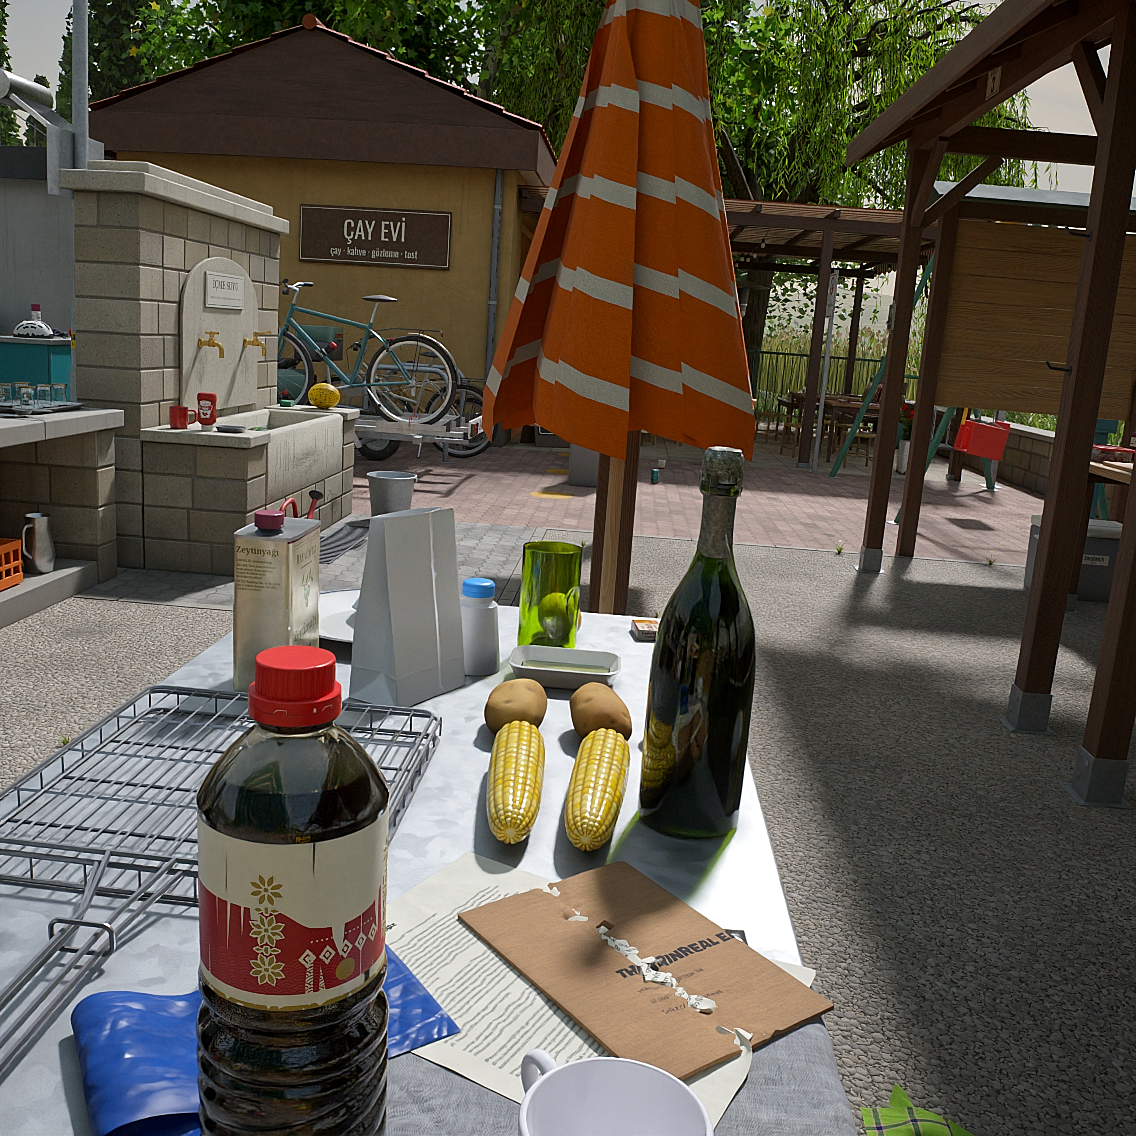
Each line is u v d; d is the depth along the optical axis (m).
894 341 5.443
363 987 0.420
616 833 0.869
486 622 1.235
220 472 4.543
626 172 2.371
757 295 17.814
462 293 10.279
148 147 9.913
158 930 0.683
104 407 4.521
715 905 0.766
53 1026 0.581
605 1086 0.500
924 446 6.082
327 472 5.771
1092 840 2.594
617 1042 0.594
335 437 5.872
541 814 0.894
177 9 17.708
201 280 4.981
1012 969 2.010
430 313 10.340
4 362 7.221
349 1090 0.420
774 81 15.806
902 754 3.094
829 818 2.634
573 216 2.475
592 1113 0.498
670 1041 0.597
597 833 0.803
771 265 15.838
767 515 7.413
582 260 2.397
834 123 13.969
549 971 0.659
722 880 0.803
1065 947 2.097
